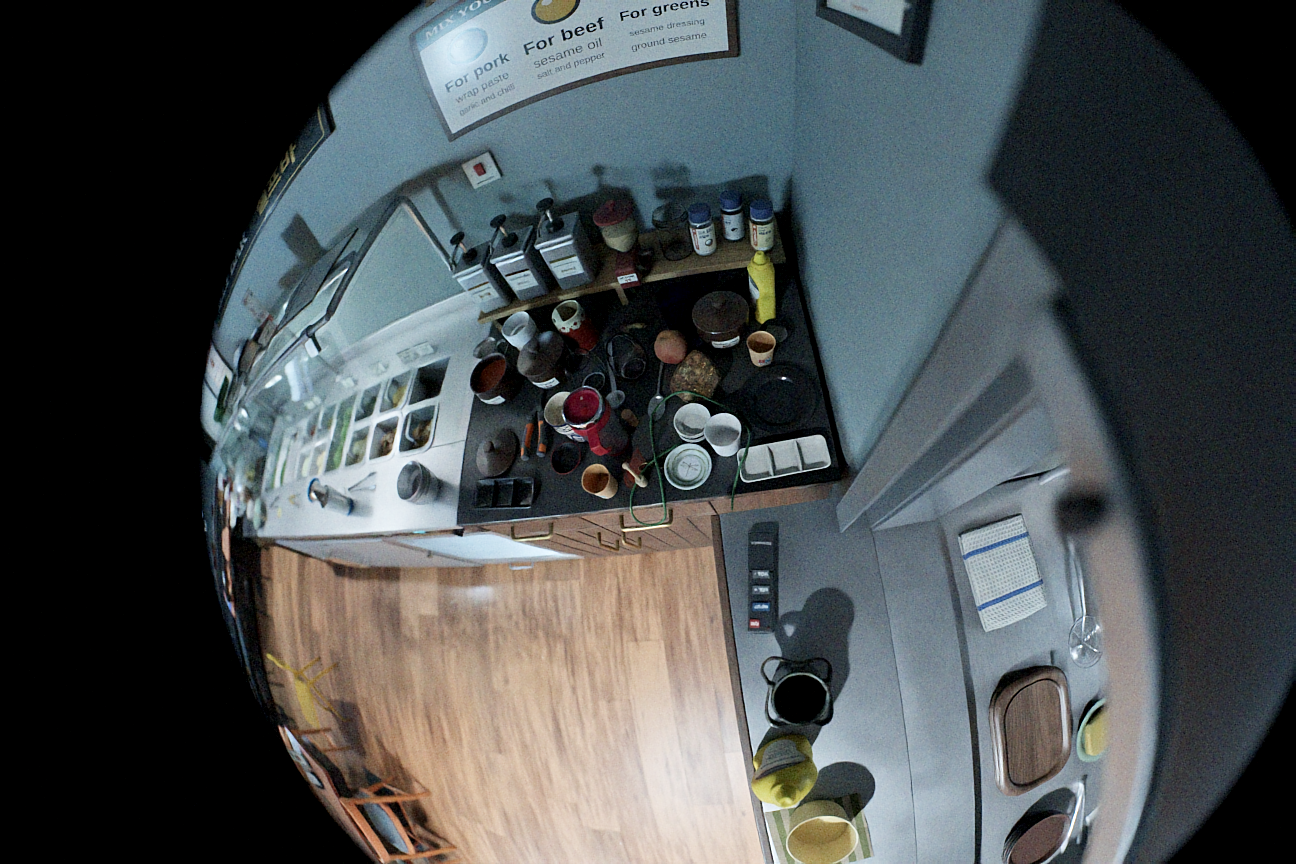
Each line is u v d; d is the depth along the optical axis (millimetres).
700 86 594
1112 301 84
